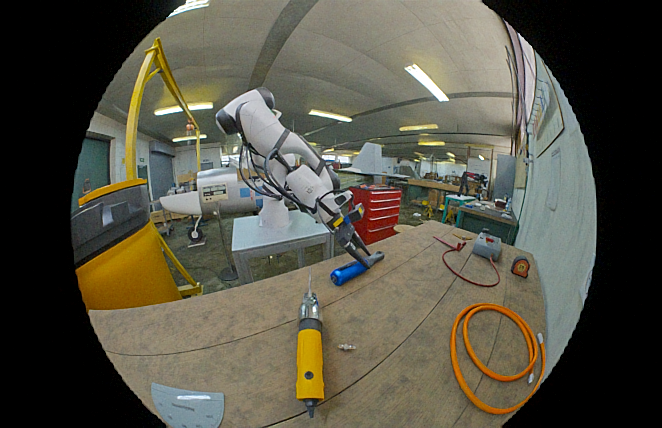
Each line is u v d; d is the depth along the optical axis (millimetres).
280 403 141
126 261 360
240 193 2291
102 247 228
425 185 5052
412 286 406
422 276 445
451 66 1559
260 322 289
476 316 267
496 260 462
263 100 429
